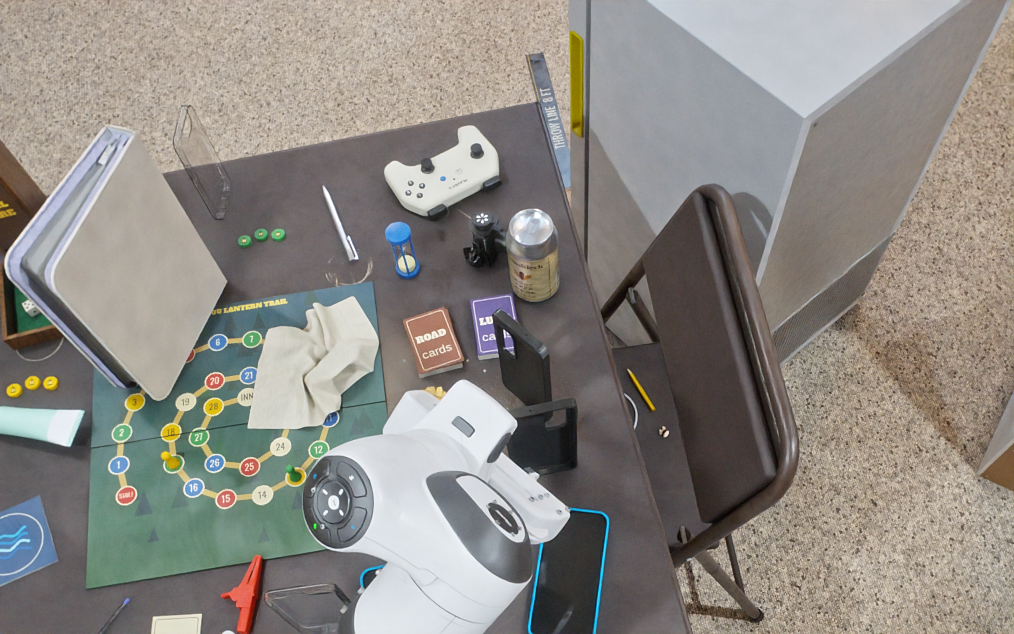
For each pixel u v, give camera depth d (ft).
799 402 6.268
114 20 7.971
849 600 5.713
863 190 4.782
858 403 6.249
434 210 4.009
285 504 3.549
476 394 2.476
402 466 2.164
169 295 3.584
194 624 3.377
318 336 3.735
